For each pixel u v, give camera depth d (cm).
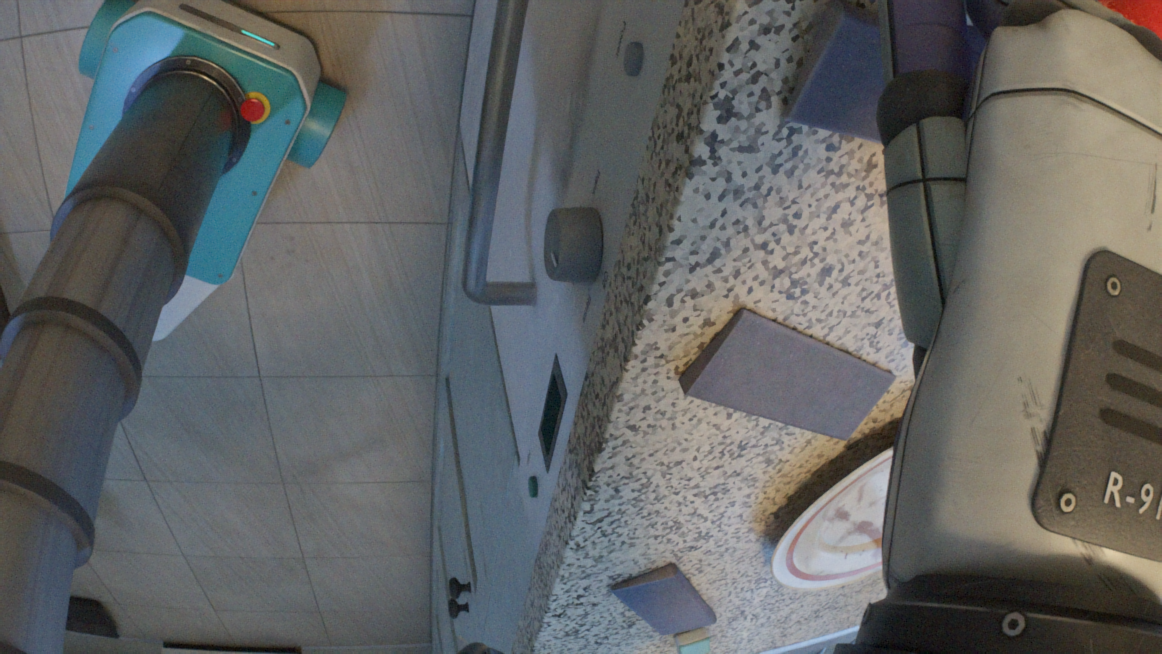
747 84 20.2
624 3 31.5
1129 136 7.9
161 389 136.4
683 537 38.7
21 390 37.0
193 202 63.7
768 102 20.8
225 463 157.1
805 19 19.0
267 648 232.5
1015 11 9.3
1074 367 7.8
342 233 123.3
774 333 27.7
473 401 92.1
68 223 50.5
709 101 20.4
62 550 34.5
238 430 150.6
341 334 139.1
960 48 11.1
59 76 85.5
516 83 59.3
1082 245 8.0
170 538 173.6
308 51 87.8
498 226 67.0
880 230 25.7
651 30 28.4
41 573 31.4
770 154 22.2
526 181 54.6
